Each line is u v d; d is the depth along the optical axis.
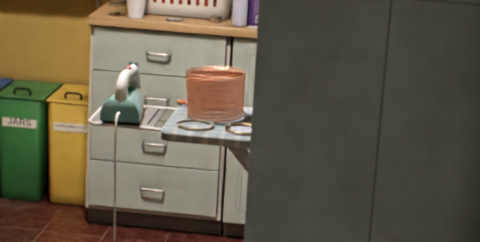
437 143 1.664
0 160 5.616
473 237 1.690
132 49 5.152
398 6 1.625
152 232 5.362
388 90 1.653
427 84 1.645
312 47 1.651
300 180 1.698
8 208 5.539
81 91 5.680
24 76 5.864
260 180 1.704
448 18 1.621
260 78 1.669
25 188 5.635
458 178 1.672
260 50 1.660
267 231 1.721
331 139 1.679
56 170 5.594
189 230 5.394
